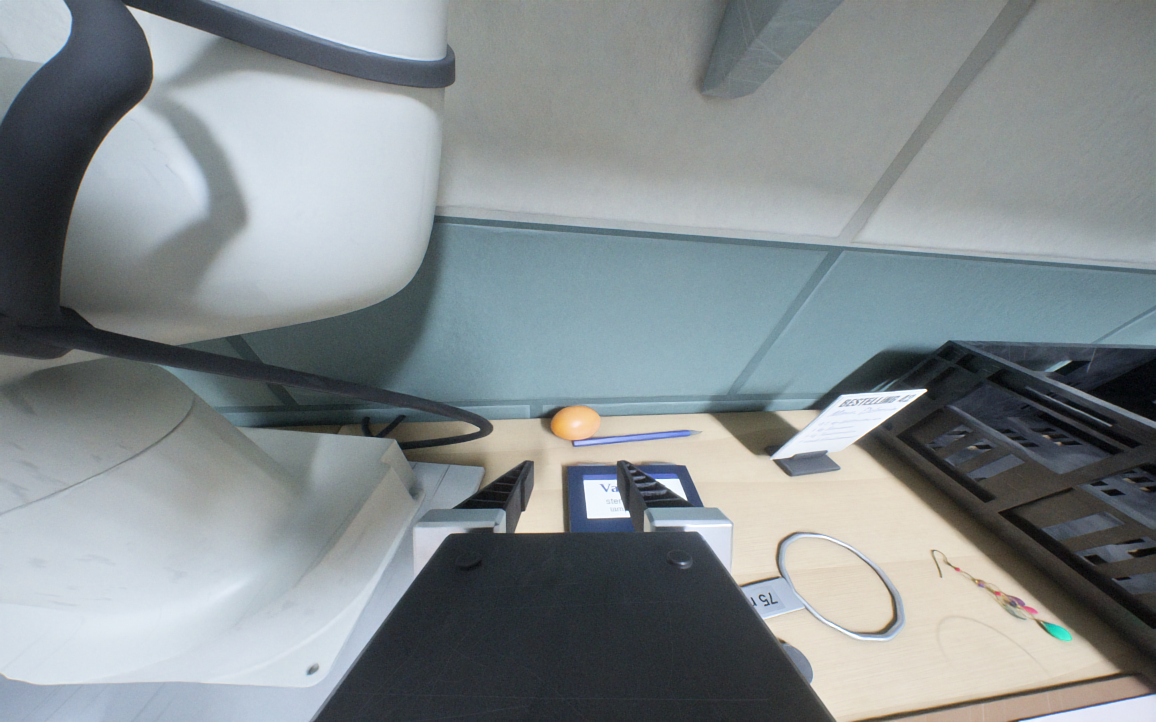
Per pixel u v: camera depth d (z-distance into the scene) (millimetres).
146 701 154
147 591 119
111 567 105
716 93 166
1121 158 230
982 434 295
